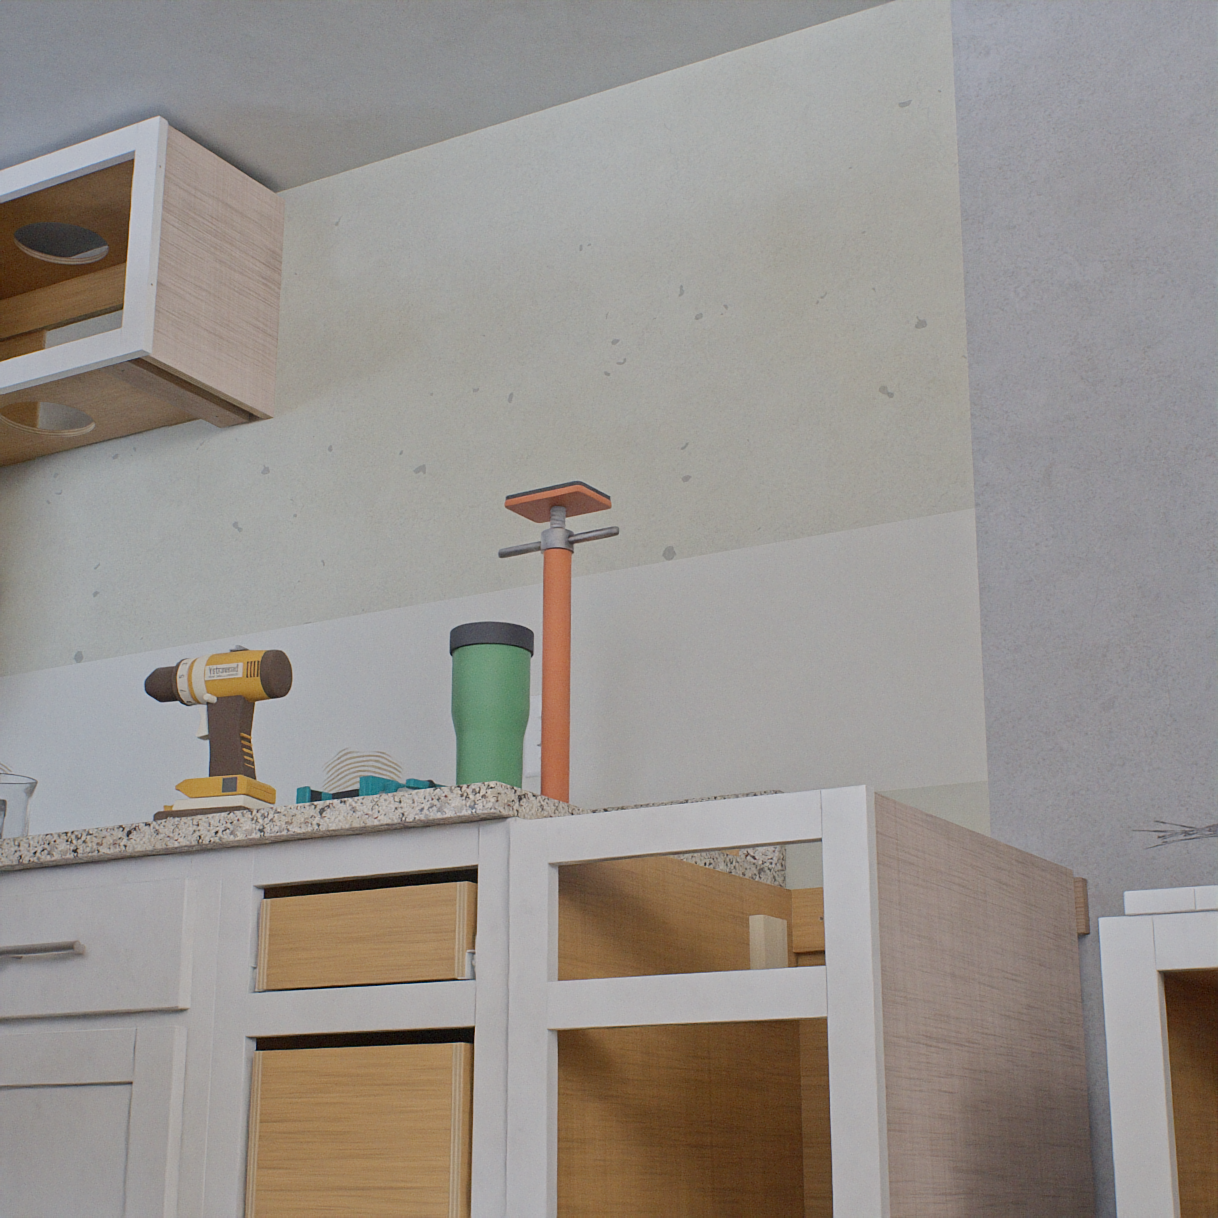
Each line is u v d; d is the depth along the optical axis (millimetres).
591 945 2042
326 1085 2042
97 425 3292
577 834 1945
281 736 3015
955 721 2463
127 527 3291
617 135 2956
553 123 3025
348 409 3102
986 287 2583
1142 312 2464
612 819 1929
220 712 2364
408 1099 1987
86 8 2787
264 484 3156
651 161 2912
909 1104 1805
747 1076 2300
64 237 3454
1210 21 2510
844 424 2643
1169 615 2356
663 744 2669
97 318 3451
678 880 2220
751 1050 2317
